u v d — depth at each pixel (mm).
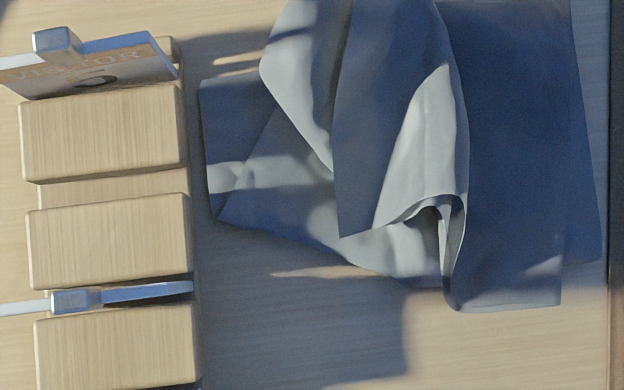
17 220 549
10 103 550
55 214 516
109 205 517
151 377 514
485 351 546
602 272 546
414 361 546
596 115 549
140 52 471
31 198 549
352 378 545
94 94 519
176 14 551
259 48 551
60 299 429
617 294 543
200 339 530
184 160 525
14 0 552
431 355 546
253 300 547
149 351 514
